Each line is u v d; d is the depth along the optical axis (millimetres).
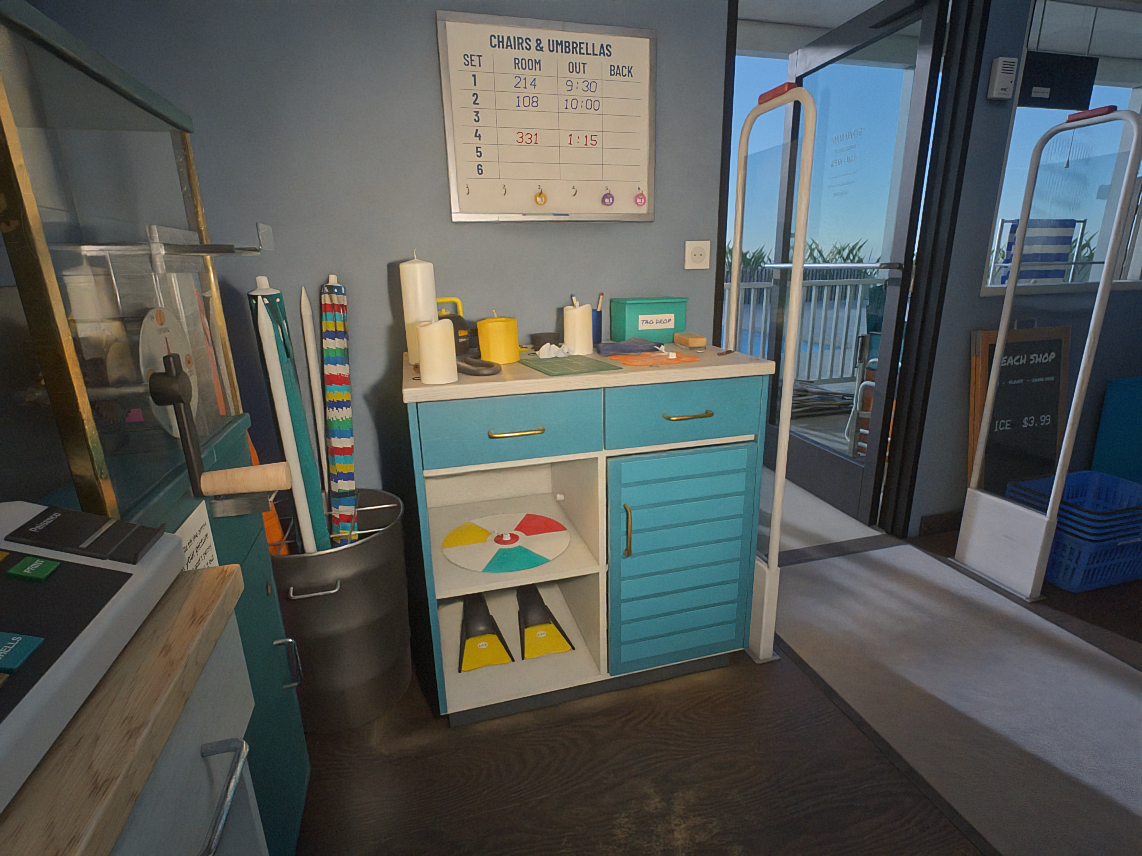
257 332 1128
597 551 1421
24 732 323
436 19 1456
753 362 1357
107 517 525
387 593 1452
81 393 544
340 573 1336
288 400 1186
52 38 544
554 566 1418
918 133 2084
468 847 1169
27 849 294
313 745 1428
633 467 1346
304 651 1372
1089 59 2059
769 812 1230
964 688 1560
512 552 1482
